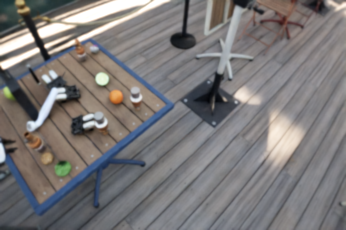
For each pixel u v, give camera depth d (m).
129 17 2.689
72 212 1.389
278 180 1.597
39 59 2.187
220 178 1.586
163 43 2.421
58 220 1.353
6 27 2.410
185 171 1.603
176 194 1.504
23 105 0.826
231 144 1.751
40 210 0.718
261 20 2.772
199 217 1.424
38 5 2.532
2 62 2.142
